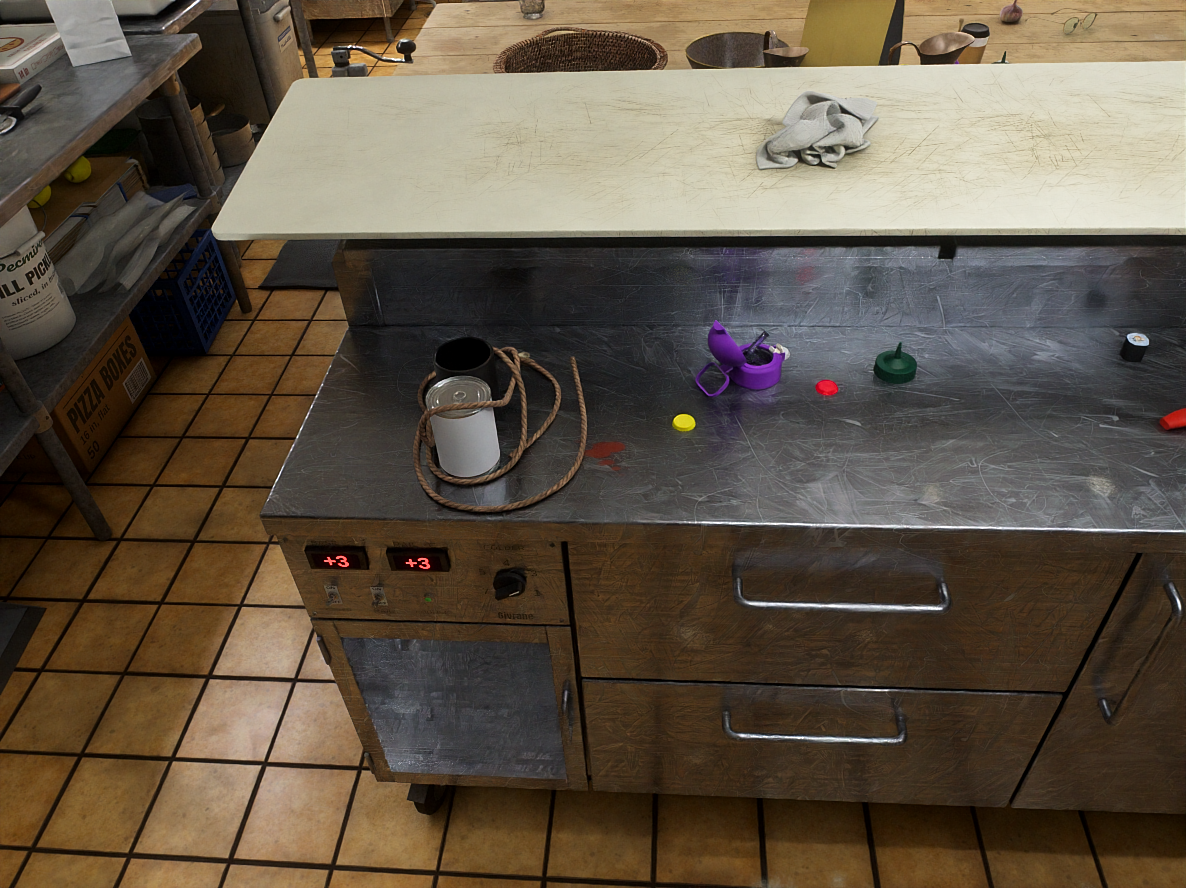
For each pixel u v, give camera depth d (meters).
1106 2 2.563
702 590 1.214
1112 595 1.164
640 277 1.375
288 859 1.729
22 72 2.420
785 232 1.267
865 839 1.707
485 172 1.396
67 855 1.753
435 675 1.389
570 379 1.337
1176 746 1.381
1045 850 1.675
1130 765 1.424
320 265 3.359
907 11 2.576
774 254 1.330
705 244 1.334
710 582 1.202
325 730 1.931
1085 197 1.274
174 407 2.781
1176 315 1.352
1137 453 1.167
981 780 1.483
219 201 3.212
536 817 1.769
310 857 1.730
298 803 1.812
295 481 1.202
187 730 1.946
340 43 5.228
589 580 1.216
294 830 1.771
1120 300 1.342
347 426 1.281
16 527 2.426
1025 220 1.247
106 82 2.396
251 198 1.386
